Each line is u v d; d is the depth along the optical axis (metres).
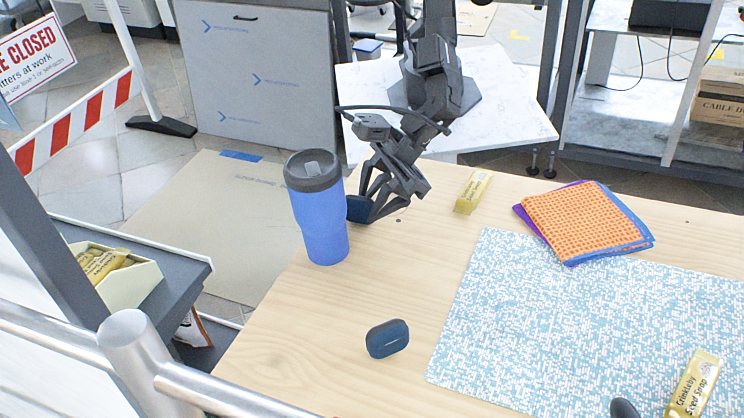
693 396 0.639
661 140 2.033
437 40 0.831
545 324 0.753
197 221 2.138
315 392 0.710
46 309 0.756
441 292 0.812
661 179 2.100
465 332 0.754
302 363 0.743
